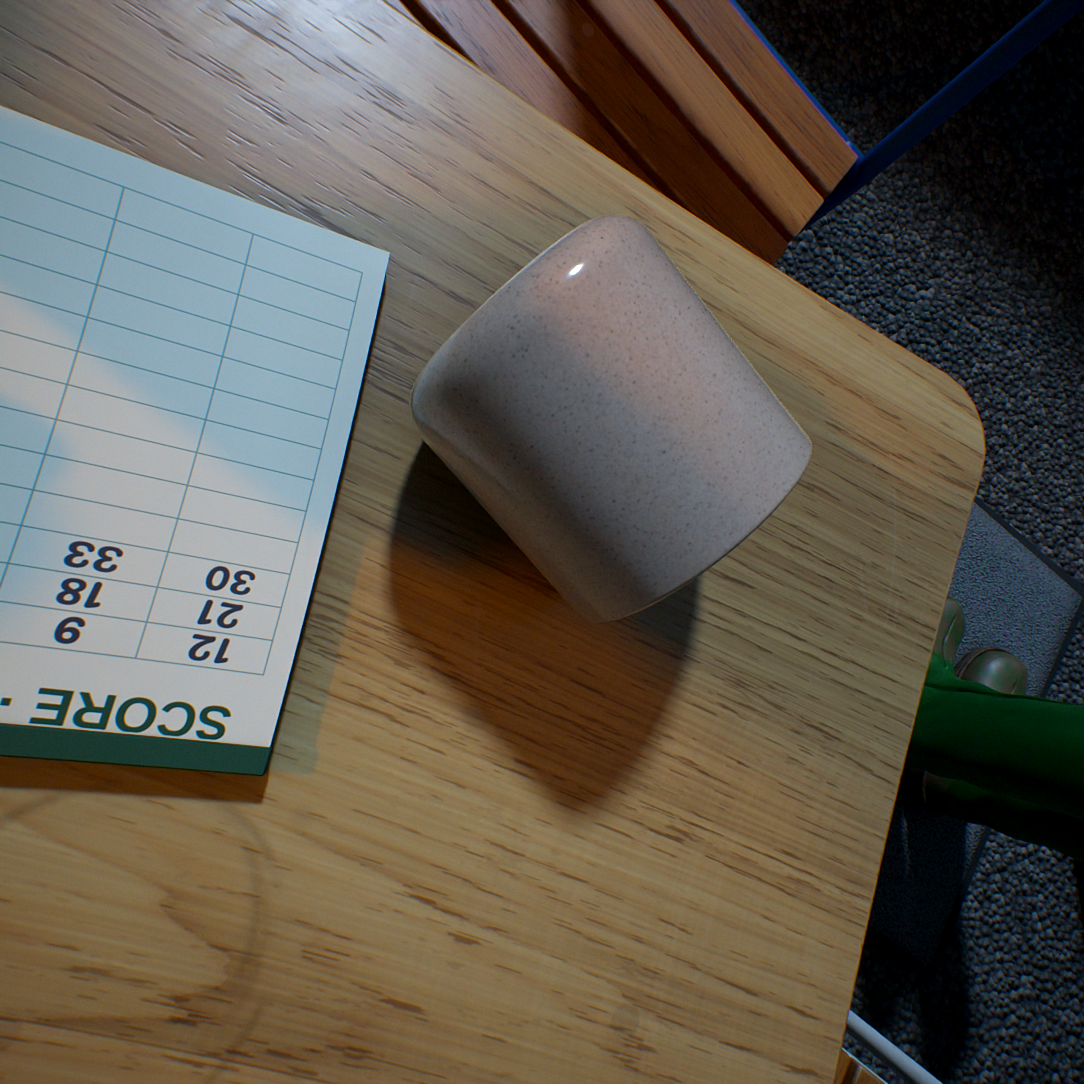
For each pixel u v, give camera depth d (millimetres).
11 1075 182
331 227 226
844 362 286
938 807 1117
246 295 207
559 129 255
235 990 198
